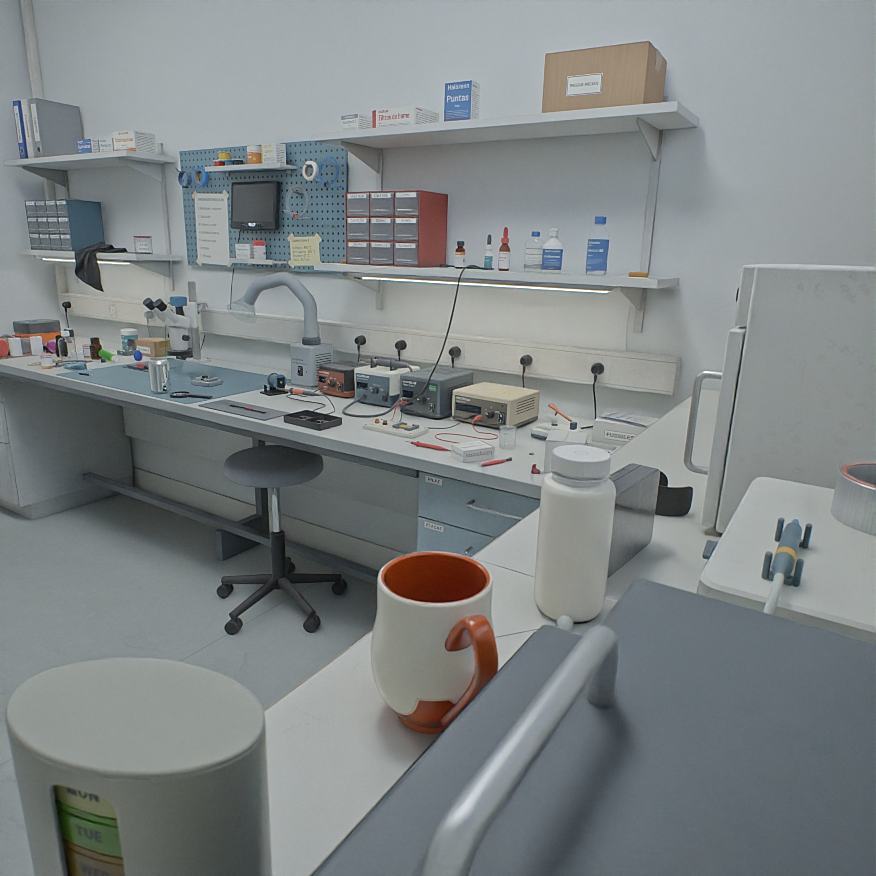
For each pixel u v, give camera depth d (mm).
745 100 1646
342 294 2472
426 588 545
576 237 1949
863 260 1587
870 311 727
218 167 2530
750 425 818
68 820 282
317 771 467
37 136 2934
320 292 2527
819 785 227
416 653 468
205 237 2778
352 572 2335
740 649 305
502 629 648
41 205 3105
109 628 2216
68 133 3025
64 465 3124
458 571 535
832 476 782
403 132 1919
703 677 284
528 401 1935
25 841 1427
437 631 463
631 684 278
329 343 2490
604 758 237
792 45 1571
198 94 2648
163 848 272
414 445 1728
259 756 285
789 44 1574
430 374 1956
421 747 492
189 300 2765
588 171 1890
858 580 500
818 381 768
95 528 2978
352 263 2159
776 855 200
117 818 268
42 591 2436
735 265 1738
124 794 264
